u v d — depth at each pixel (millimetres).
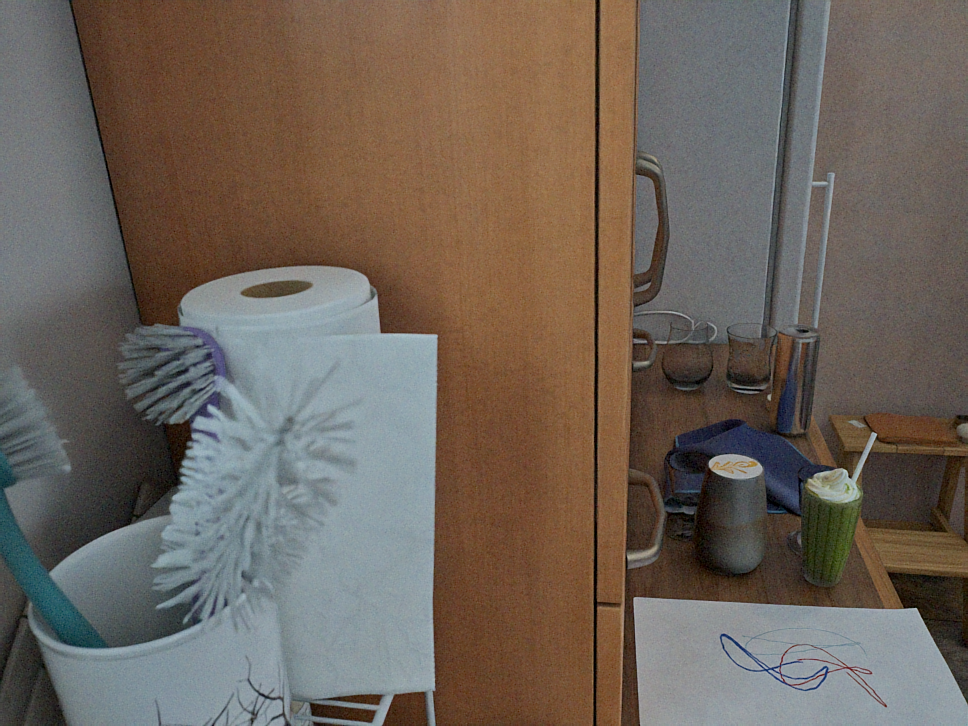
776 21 1298
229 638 370
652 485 852
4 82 426
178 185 502
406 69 448
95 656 344
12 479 327
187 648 355
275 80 465
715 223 1436
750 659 723
